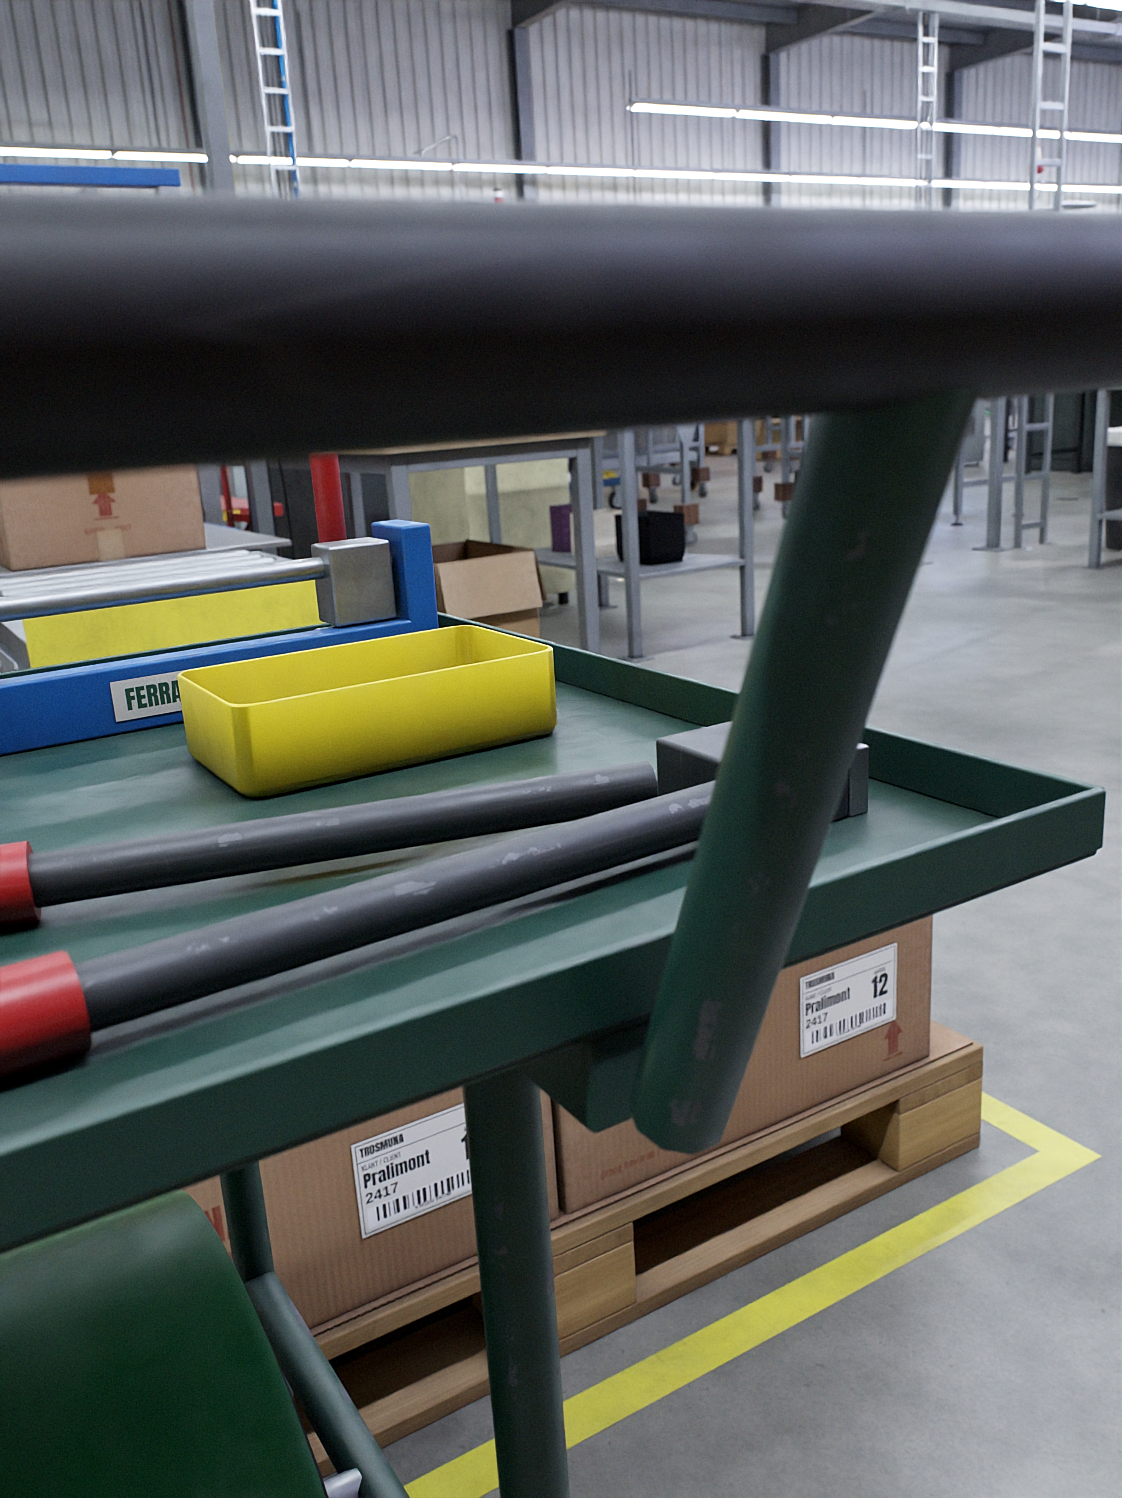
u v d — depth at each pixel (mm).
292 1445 489
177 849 398
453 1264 1202
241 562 2363
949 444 197
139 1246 565
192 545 2552
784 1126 1395
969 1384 1214
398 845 420
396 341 137
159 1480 470
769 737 230
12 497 2360
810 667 219
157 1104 250
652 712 598
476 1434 1192
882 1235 1429
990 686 3810
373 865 424
